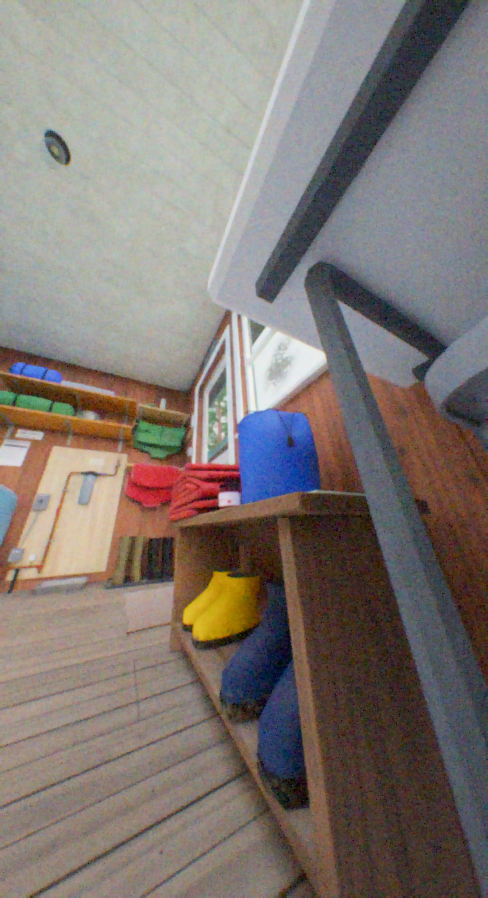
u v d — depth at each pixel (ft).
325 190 0.575
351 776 0.718
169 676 2.033
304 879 0.836
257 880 0.837
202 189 4.148
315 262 0.800
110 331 7.008
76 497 6.655
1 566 5.449
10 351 7.506
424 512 1.278
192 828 0.989
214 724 1.516
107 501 6.980
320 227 0.646
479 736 0.264
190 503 2.332
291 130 0.533
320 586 0.950
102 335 7.142
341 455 2.066
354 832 0.663
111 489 7.166
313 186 0.587
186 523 2.422
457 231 0.726
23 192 4.121
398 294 0.919
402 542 0.364
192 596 2.732
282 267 0.742
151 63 3.020
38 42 2.871
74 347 7.568
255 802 1.077
